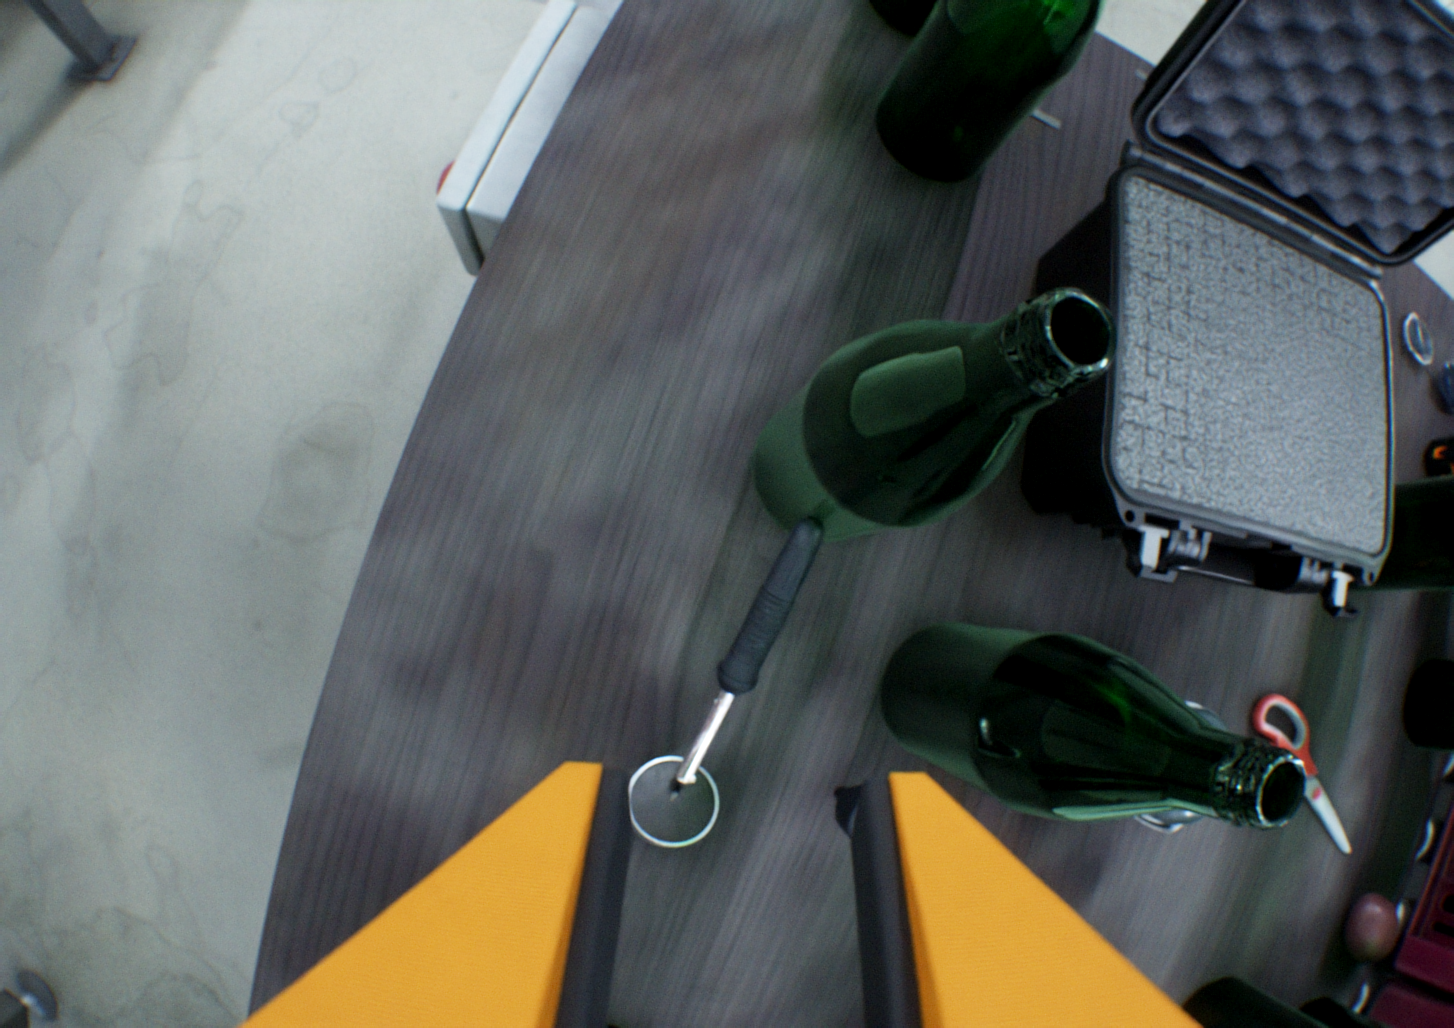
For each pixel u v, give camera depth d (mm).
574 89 525
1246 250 433
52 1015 956
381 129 1151
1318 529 425
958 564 529
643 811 470
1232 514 418
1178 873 533
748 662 438
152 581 1067
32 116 1076
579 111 524
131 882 1021
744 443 519
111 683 1045
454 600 494
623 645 503
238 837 1054
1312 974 544
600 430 510
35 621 1033
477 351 506
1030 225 553
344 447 1116
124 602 1058
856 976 503
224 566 1083
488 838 52
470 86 1171
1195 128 406
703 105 533
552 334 511
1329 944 548
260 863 1055
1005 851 52
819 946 502
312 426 1112
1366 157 361
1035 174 557
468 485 500
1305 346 434
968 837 53
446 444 500
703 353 520
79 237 1081
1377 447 437
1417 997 487
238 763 1064
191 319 1099
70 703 1032
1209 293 427
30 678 1024
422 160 1155
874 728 516
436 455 499
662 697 503
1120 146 570
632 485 510
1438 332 609
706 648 508
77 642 1042
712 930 495
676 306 521
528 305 511
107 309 1082
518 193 515
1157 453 414
